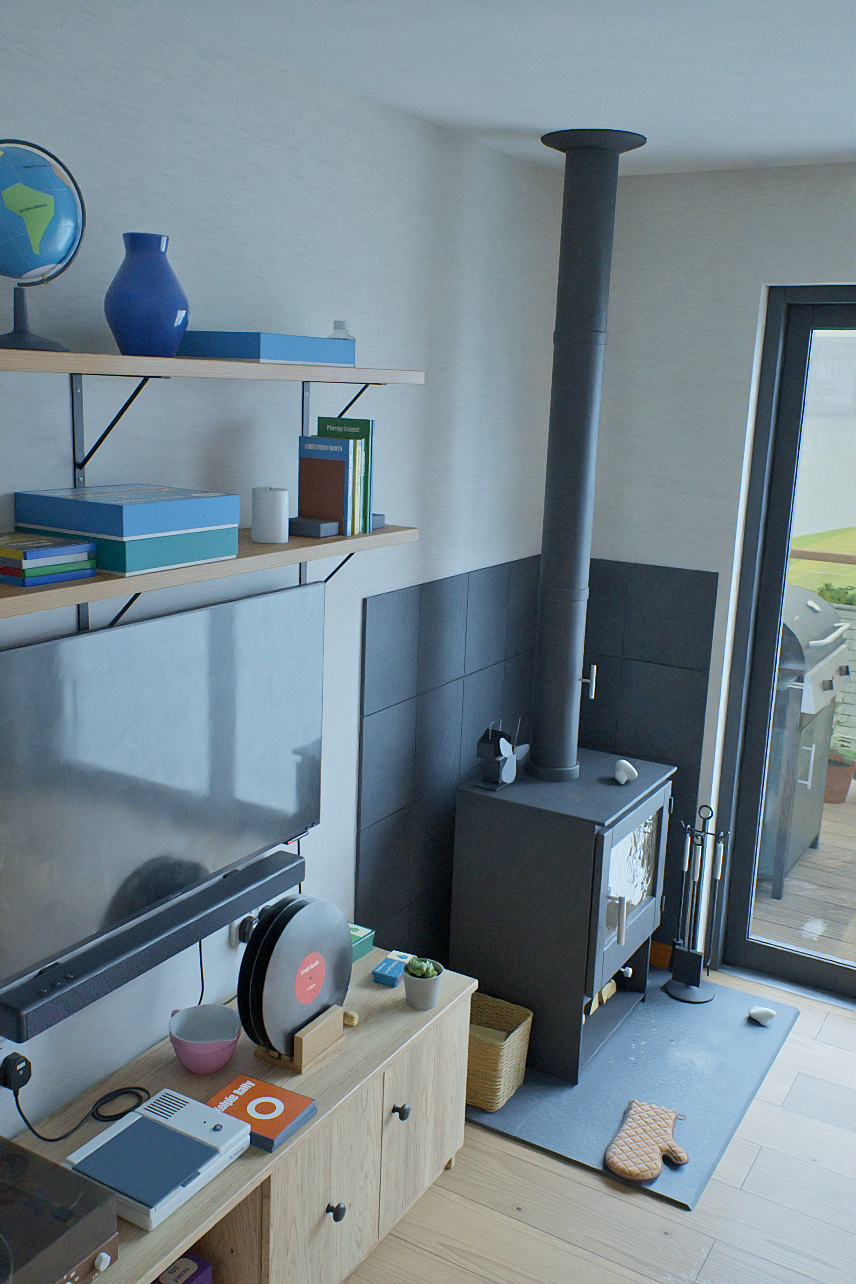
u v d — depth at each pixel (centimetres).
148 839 220.4
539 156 318.0
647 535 357.0
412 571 304.8
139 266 188.7
